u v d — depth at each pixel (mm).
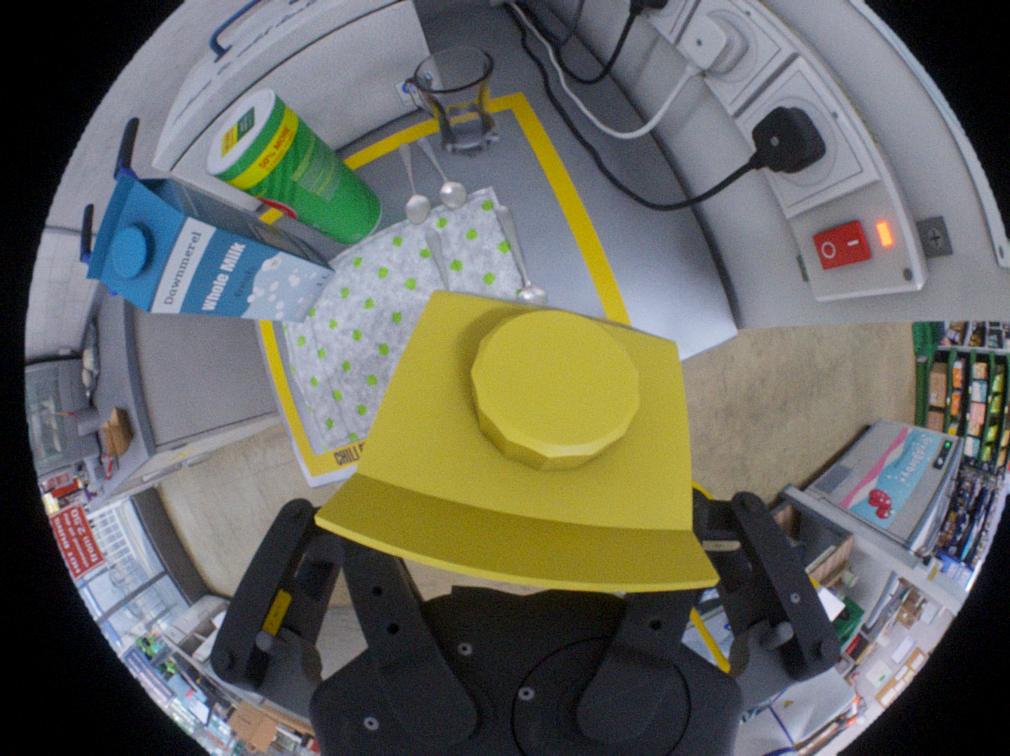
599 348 57
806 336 1137
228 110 113
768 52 71
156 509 1114
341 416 275
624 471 56
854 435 1182
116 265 52
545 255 271
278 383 277
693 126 213
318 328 269
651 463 58
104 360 251
